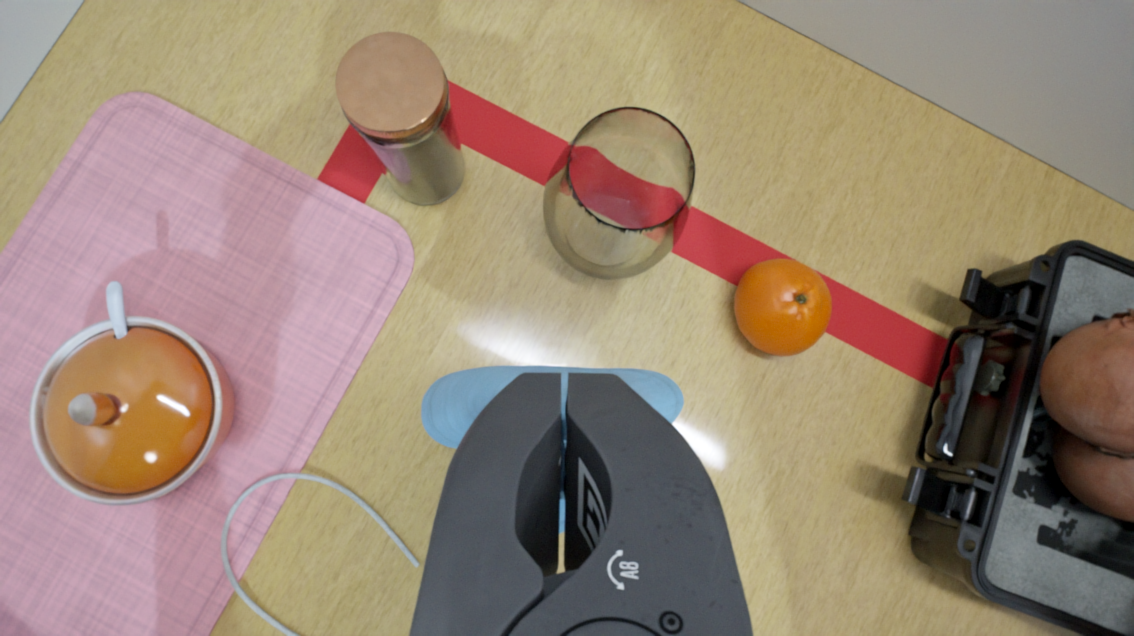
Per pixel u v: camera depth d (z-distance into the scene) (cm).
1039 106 38.3
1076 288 34.7
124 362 31.2
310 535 36.6
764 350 37.3
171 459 31.4
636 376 29.2
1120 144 37.9
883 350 40.1
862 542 38.6
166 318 37.3
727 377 39.3
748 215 40.7
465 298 38.9
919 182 41.7
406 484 37.3
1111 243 42.0
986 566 32.5
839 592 38.1
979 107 40.8
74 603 35.0
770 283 35.5
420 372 38.2
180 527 35.9
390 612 36.4
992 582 32.4
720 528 12.8
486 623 11.0
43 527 35.4
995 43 35.8
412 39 29.0
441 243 39.2
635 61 41.5
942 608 38.4
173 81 39.5
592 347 39.0
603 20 41.7
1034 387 33.8
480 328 38.7
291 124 39.6
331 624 36.1
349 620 36.2
